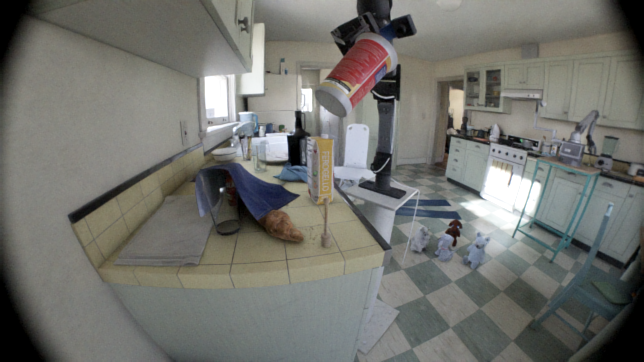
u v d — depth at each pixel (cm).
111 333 21.0
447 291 111.4
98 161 27.7
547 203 148.9
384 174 71.9
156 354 30.7
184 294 28.9
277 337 38.6
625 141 84.7
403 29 25.9
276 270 32.0
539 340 55.9
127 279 24.9
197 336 33.2
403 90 394.3
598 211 93.2
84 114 23.1
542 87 155.1
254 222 47.3
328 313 39.3
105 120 29.4
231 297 31.5
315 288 35.4
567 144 104.5
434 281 122.9
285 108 257.7
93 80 24.2
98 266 22.9
